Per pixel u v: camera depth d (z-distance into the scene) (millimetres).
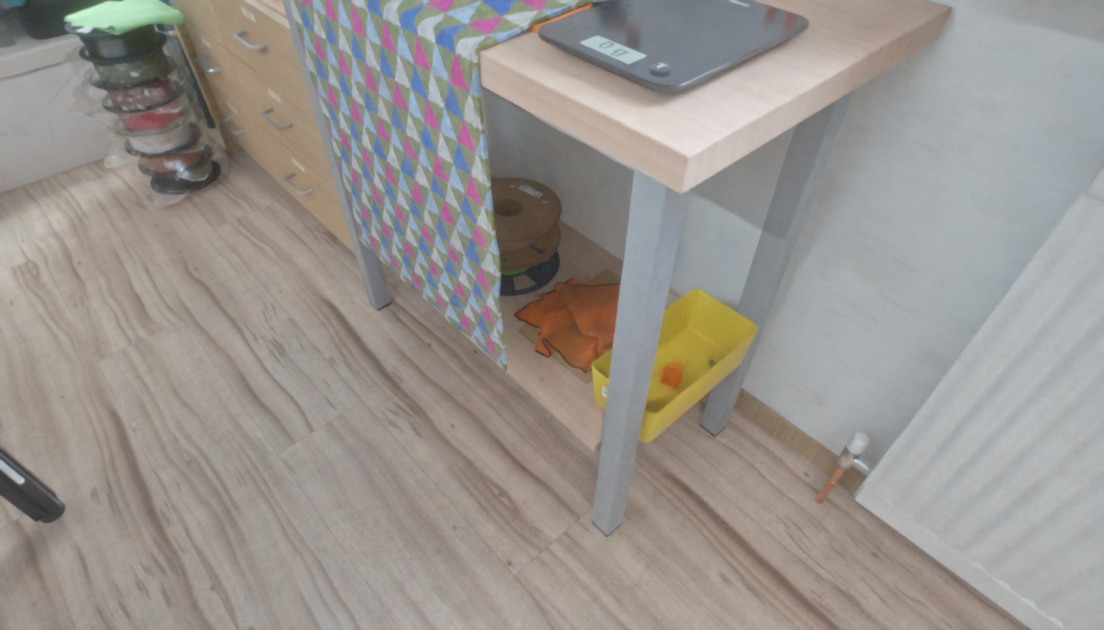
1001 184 720
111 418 1260
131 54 1495
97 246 1644
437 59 631
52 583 1030
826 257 946
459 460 1191
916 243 830
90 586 1027
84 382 1325
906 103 754
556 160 1335
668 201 573
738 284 1112
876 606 1002
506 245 1135
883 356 957
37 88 1738
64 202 1783
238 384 1321
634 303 678
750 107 505
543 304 1124
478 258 795
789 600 1009
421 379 1329
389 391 1307
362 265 1379
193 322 1449
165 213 1745
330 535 1087
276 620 989
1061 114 646
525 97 563
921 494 883
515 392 1304
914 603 1005
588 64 562
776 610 998
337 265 1589
